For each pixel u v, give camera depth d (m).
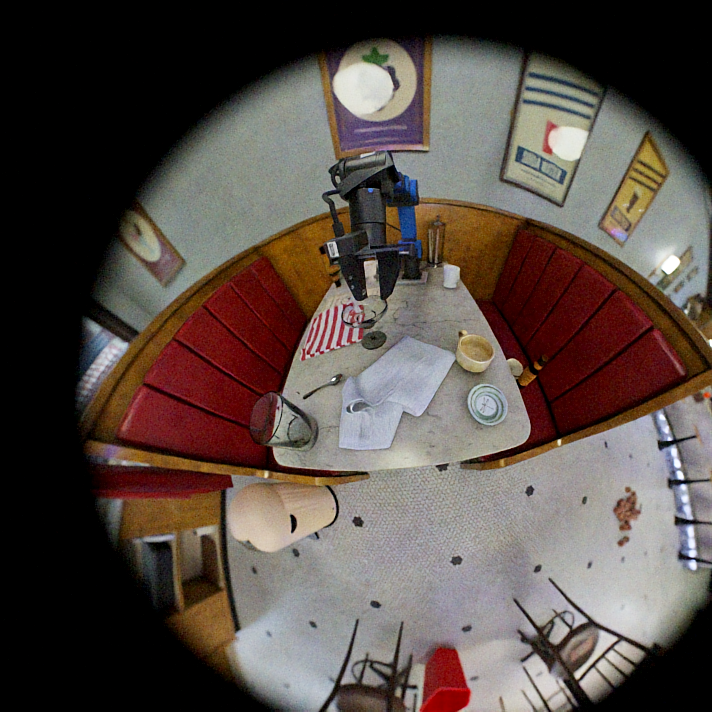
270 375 0.572
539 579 0.478
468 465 0.758
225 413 0.295
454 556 0.653
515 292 0.751
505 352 0.794
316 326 0.459
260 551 0.207
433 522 0.774
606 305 0.275
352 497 0.819
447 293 0.555
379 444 0.290
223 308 0.259
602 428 0.324
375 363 0.368
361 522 0.743
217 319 0.247
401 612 0.407
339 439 0.284
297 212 0.314
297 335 0.801
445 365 0.367
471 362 0.333
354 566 0.573
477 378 0.376
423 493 0.865
